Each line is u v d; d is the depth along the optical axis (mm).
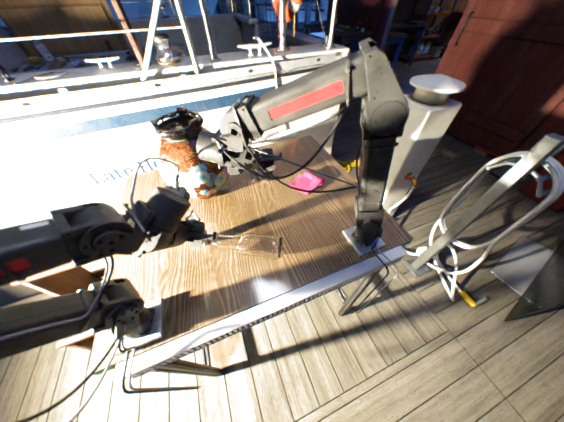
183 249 581
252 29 2646
